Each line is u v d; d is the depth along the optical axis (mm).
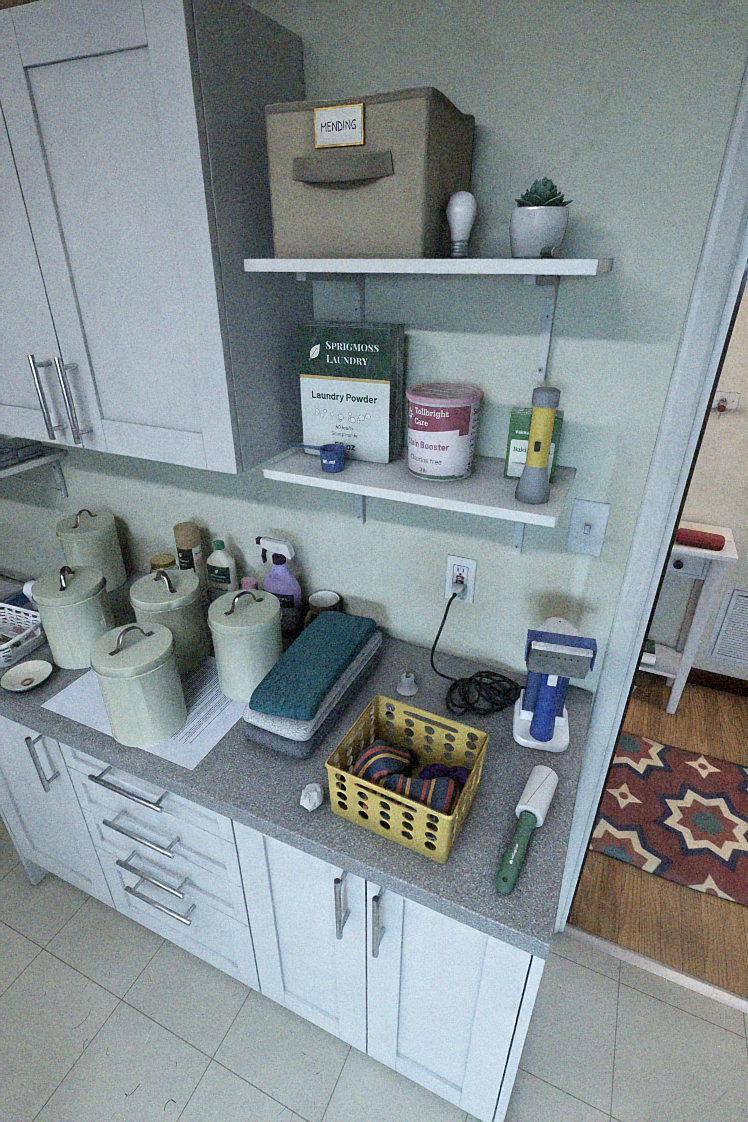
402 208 814
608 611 1199
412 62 936
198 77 802
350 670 1215
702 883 1811
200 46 793
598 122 869
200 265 909
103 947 1655
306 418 1143
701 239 876
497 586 1285
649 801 2087
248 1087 1376
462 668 1358
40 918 1728
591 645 982
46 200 981
